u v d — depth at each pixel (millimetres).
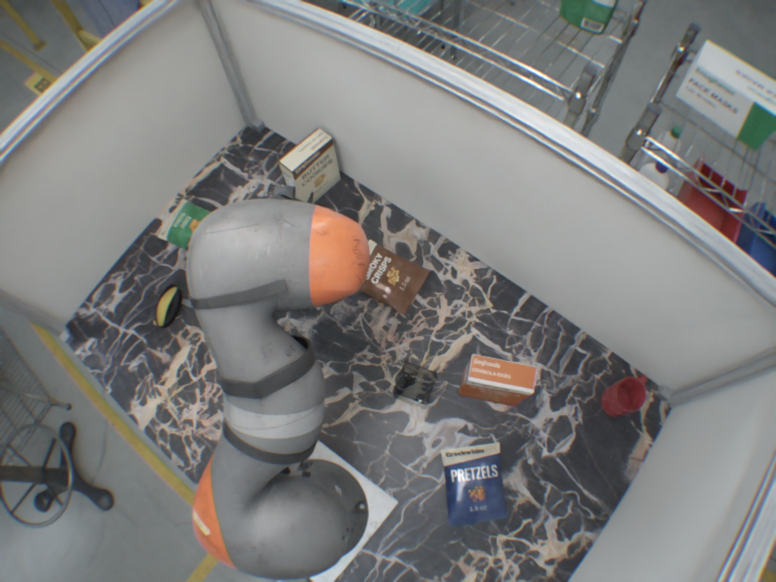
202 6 978
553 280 1087
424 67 745
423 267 1225
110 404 1847
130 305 1238
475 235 1163
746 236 943
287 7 820
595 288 993
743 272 609
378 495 1051
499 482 1028
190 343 1197
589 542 1000
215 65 1162
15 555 1612
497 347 1171
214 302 536
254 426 582
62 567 1600
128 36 854
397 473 1078
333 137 1215
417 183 1140
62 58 2661
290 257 533
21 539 1636
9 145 765
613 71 1001
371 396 1140
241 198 1338
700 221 640
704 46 699
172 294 1232
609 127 2255
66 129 889
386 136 1054
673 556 659
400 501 1056
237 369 564
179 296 1221
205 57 1114
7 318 1998
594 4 762
